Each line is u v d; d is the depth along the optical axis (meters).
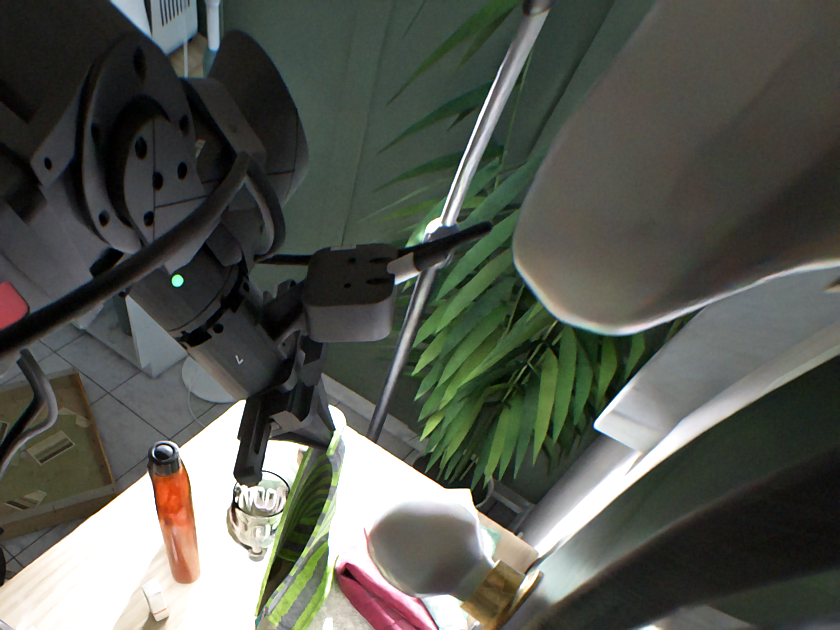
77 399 1.871
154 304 0.275
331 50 1.223
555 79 1.032
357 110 1.228
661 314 0.133
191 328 0.286
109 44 0.176
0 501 1.649
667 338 0.733
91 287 0.128
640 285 0.125
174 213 0.217
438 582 0.270
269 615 0.558
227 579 0.669
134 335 1.728
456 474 1.416
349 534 0.657
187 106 0.203
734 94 0.112
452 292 1.347
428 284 0.747
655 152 0.117
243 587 0.664
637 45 0.122
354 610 0.583
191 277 0.264
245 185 0.243
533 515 1.379
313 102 1.294
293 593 0.588
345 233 1.447
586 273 0.129
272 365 0.312
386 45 1.155
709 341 0.594
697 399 0.555
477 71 1.083
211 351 0.299
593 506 0.592
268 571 0.502
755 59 0.111
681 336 0.601
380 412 0.982
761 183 0.113
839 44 0.109
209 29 1.149
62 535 1.603
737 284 0.129
